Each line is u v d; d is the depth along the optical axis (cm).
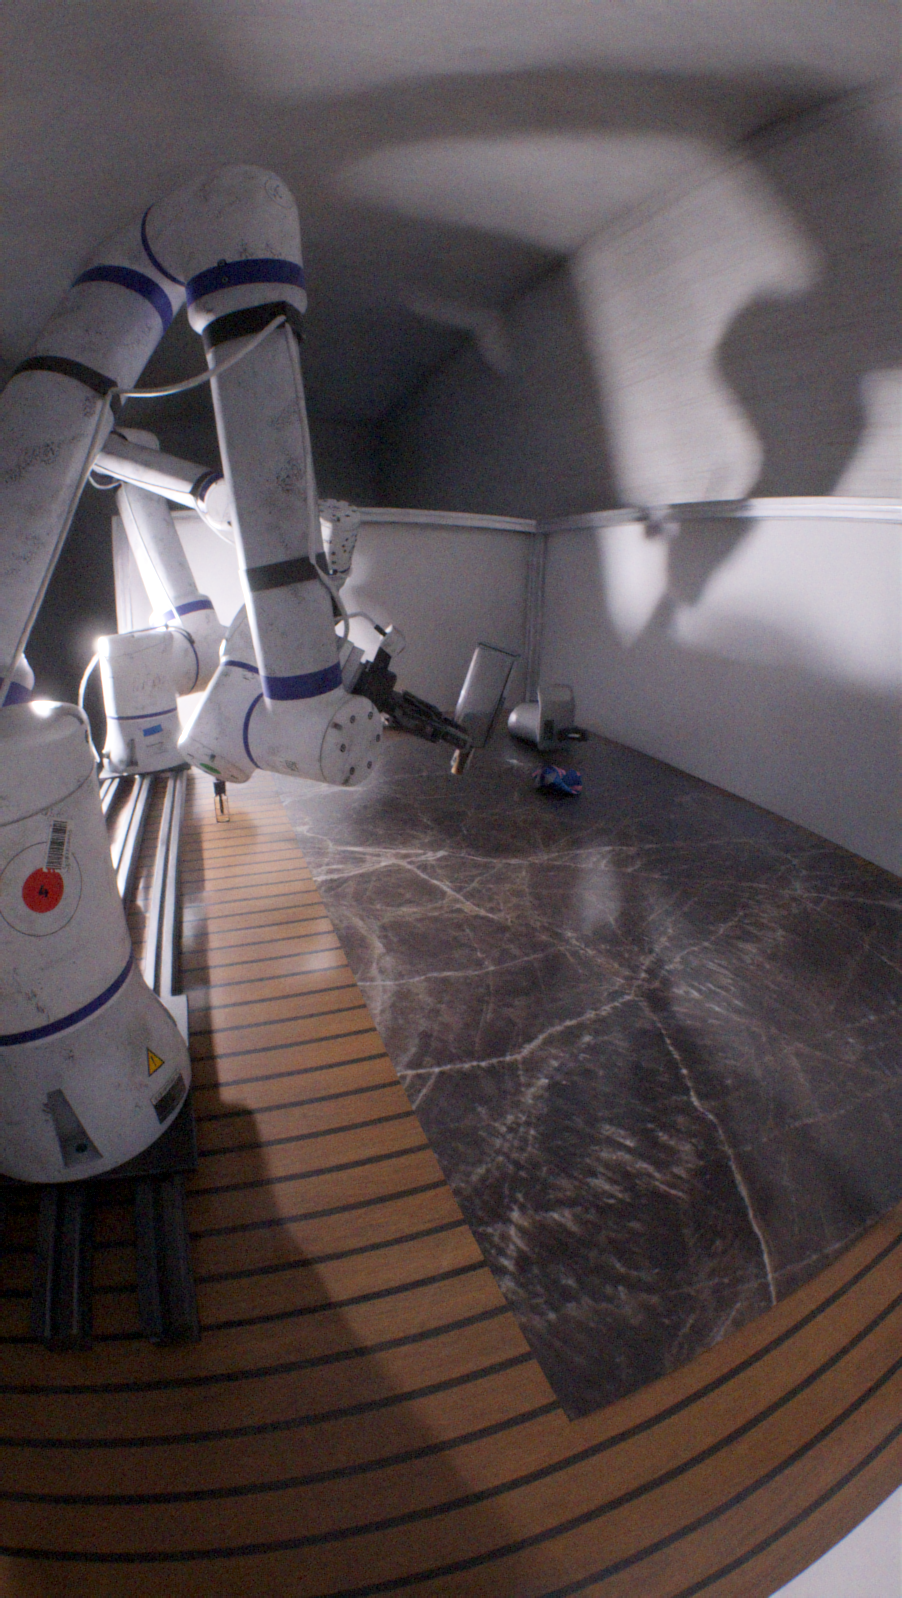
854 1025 50.0
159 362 233.8
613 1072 47.8
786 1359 22.4
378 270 162.1
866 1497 12.2
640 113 62.0
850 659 85.2
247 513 48.6
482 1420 22.3
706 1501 15.6
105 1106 33.4
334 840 93.6
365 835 95.5
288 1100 45.3
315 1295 29.9
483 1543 15.5
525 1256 32.3
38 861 28.1
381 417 368.9
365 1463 20.0
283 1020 54.6
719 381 107.7
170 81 51.3
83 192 87.0
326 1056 50.3
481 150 87.8
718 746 121.6
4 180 69.1
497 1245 33.2
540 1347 26.3
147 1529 14.7
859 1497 12.4
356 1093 46.3
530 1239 33.5
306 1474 19.2
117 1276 29.3
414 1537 16.0
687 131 64.1
